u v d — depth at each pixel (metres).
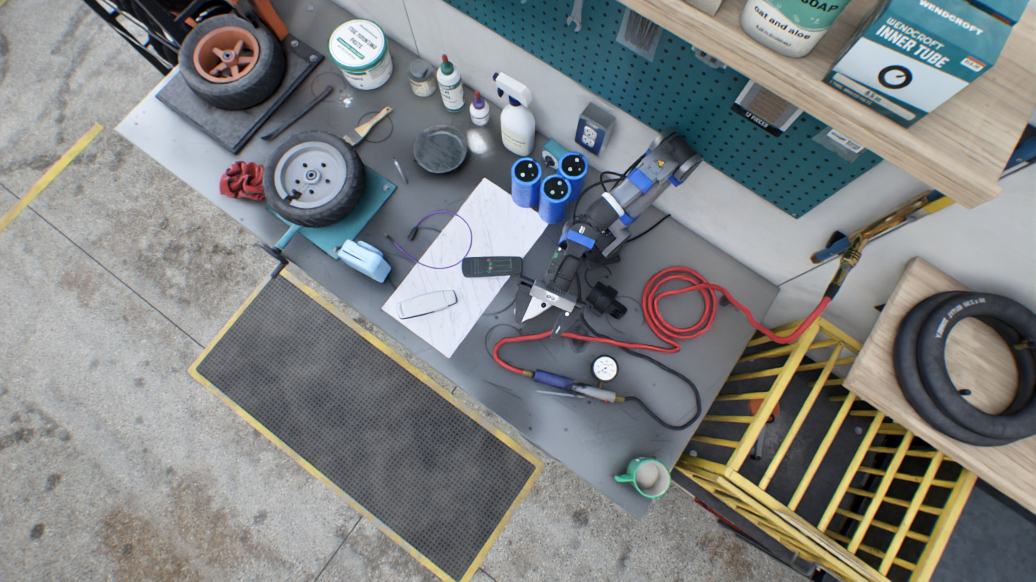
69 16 2.565
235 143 1.392
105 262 2.264
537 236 1.344
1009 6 0.406
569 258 0.997
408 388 2.127
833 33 0.510
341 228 1.341
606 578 1.971
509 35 1.090
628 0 0.531
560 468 2.065
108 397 2.127
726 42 0.499
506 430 2.100
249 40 1.389
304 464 2.062
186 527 2.011
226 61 1.371
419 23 1.321
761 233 1.167
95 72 2.489
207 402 2.123
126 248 2.279
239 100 1.362
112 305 2.218
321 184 1.242
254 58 1.366
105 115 2.434
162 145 1.406
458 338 1.281
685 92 0.909
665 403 1.246
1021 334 0.833
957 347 0.878
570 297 0.978
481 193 1.372
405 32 1.410
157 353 2.170
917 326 0.848
